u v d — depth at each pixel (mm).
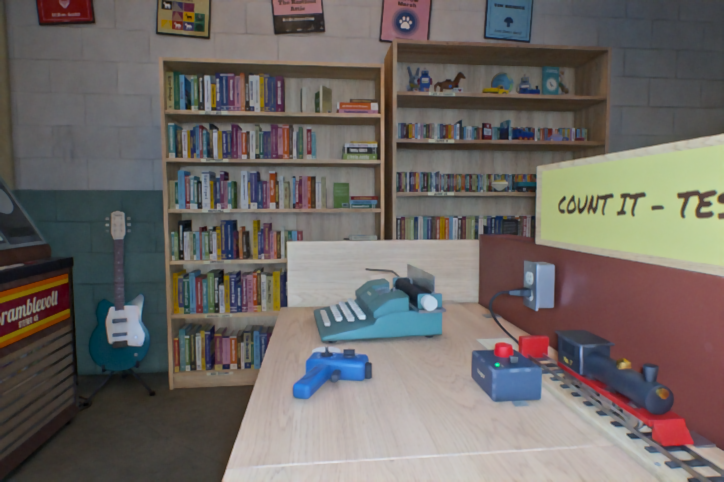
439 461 611
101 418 2417
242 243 2819
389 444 654
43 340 2091
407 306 1156
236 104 2752
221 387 2825
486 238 1525
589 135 3057
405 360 1008
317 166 3044
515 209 3234
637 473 583
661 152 756
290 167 3050
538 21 3185
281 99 2781
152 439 2199
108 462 2003
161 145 2981
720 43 3338
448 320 1356
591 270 945
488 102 2944
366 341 1149
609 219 891
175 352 2809
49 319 2141
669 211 740
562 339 822
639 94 3300
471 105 3032
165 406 2560
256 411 760
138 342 2790
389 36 3072
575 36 3220
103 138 2941
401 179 2804
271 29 3002
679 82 3326
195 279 2800
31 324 2005
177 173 2919
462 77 3015
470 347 1099
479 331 1238
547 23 3192
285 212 3067
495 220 3003
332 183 3087
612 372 700
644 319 793
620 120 3299
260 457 621
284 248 2853
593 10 3220
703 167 674
